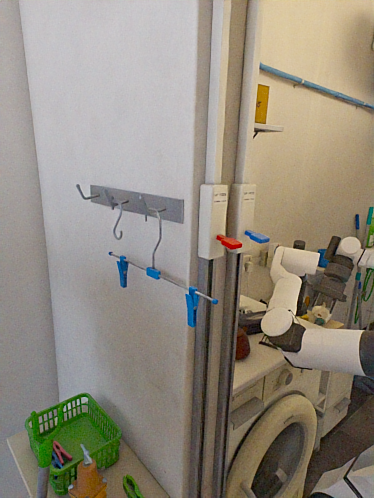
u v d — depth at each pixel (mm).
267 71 1514
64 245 966
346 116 2115
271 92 1616
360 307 2633
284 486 1244
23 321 1103
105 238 767
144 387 742
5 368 1104
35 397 1196
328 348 694
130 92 598
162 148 557
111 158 686
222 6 455
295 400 1131
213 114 496
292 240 2060
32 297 1103
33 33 866
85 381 1018
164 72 522
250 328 1177
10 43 912
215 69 480
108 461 785
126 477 754
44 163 972
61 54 772
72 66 743
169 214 564
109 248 761
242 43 519
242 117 543
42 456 615
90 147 746
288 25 1583
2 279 1032
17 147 975
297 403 1128
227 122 537
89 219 813
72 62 739
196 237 552
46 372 1200
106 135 685
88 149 755
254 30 503
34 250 1071
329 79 1900
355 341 666
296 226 2051
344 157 2226
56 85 820
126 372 798
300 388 1214
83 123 751
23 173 1000
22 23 907
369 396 2422
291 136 1801
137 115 594
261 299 1863
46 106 888
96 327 891
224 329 649
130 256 696
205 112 503
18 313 1087
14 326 1089
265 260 1855
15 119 957
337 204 2323
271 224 1877
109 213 733
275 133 1709
